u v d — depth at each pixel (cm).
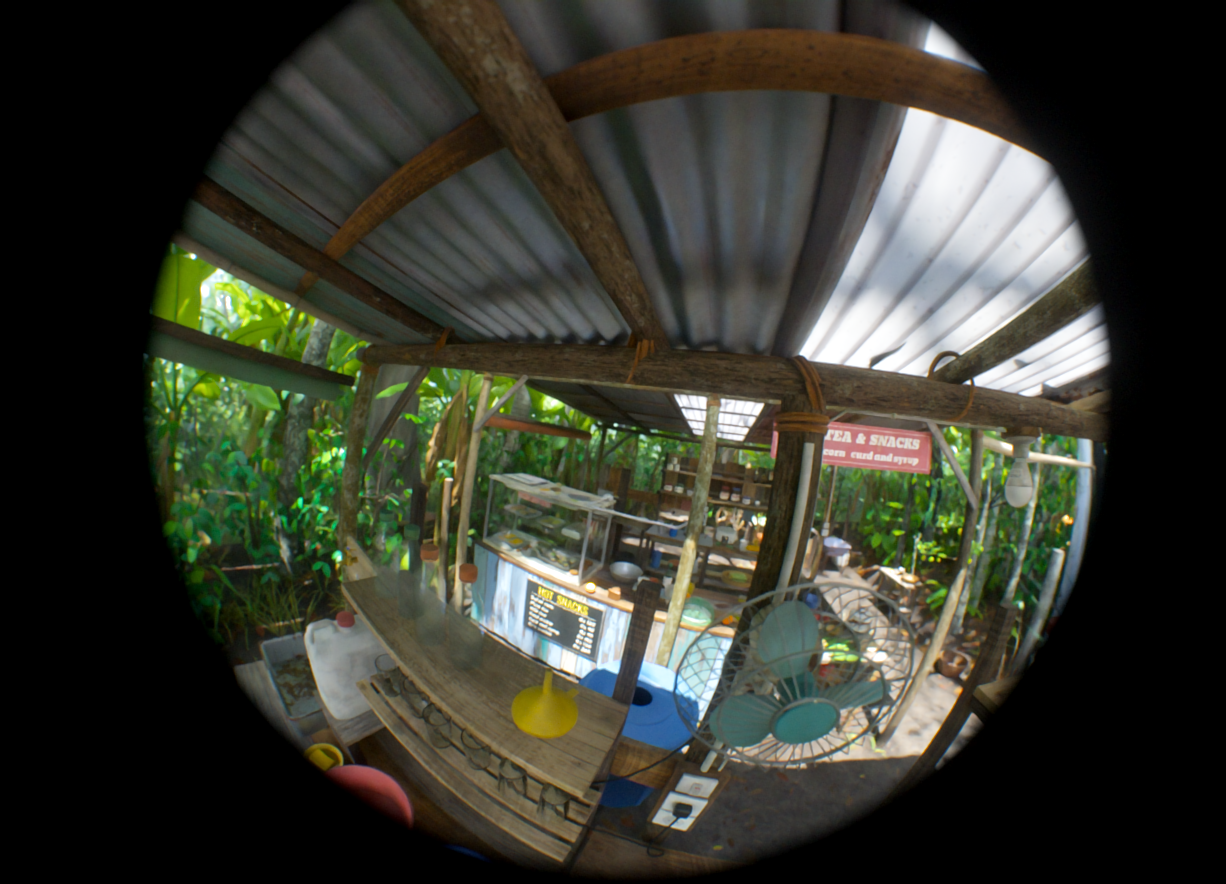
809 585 18.4
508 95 12.1
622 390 247.5
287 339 222.8
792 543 32.8
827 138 16.1
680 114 18.7
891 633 178.8
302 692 28.9
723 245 33.4
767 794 52.5
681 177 25.7
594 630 150.9
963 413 28.1
